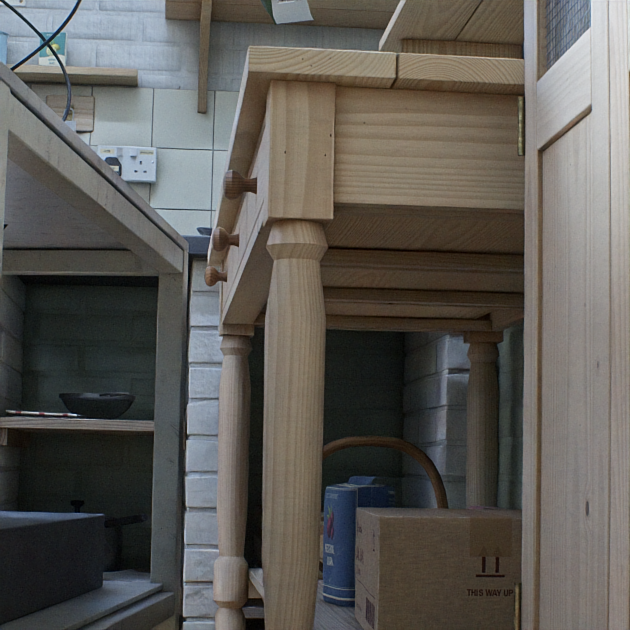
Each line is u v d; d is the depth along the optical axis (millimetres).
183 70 3689
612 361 1172
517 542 1691
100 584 2008
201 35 3577
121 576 3208
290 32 3724
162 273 2166
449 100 1562
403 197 1547
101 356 3598
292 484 1497
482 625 1681
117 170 3575
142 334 3614
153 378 3609
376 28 3738
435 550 1686
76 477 3567
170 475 2136
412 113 1557
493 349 2955
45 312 3597
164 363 2152
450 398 3104
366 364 3665
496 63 1530
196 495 3030
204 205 3649
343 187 1542
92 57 3668
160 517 2131
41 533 1689
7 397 3246
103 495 3568
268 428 1515
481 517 1693
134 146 3611
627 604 1111
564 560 1316
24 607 1615
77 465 3570
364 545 1871
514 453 2964
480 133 1563
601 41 1224
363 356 3666
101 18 3677
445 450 3094
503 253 2028
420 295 2455
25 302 3591
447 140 1558
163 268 2114
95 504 3564
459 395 3106
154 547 2127
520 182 1562
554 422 1368
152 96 3661
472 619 1681
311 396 1511
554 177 1393
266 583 1504
